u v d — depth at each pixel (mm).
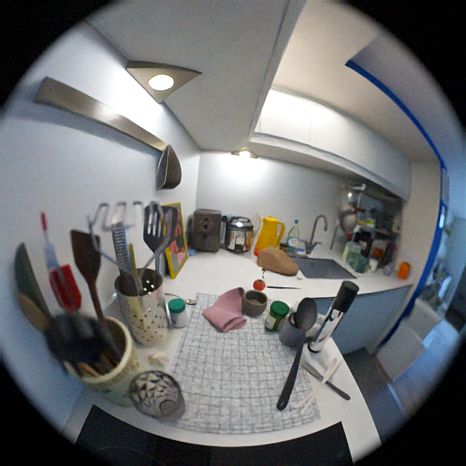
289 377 210
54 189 122
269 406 170
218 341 348
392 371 402
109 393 90
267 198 1117
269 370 263
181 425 116
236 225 933
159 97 304
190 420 131
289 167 1042
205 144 891
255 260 918
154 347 291
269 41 115
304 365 265
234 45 139
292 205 1124
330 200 1095
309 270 1083
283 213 1145
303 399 172
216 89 312
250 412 159
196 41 125
